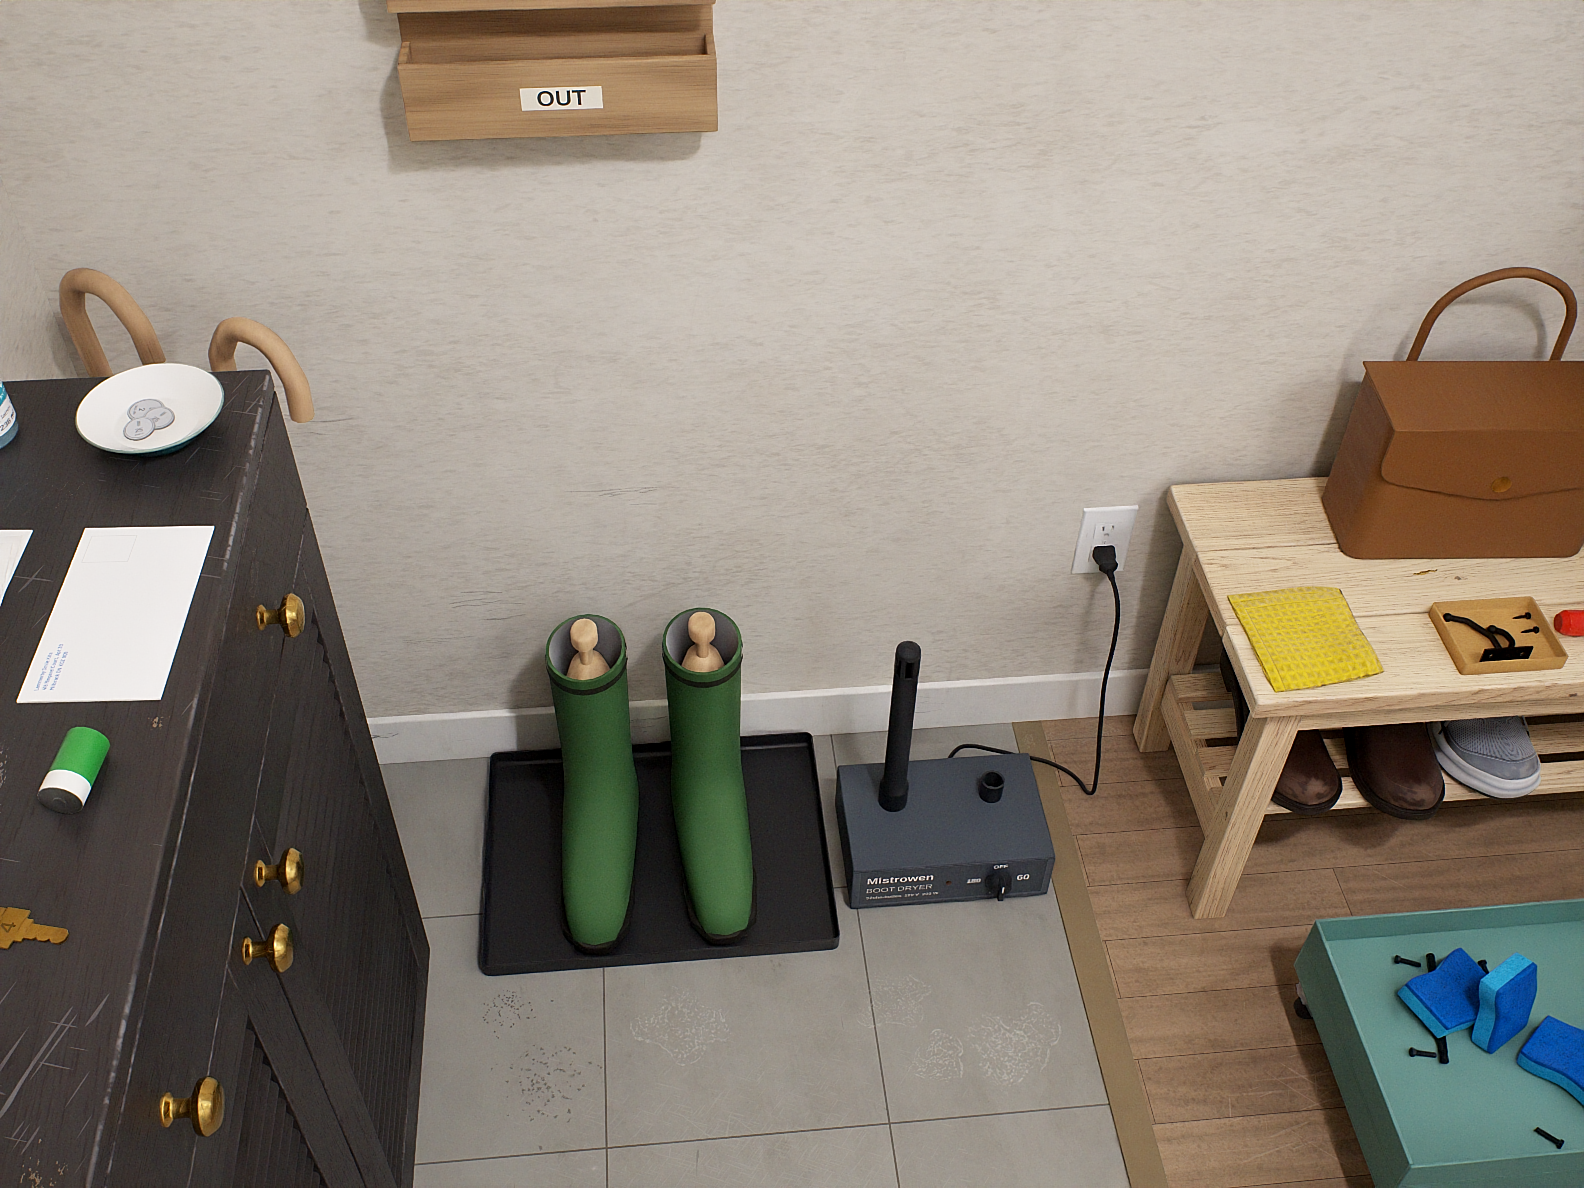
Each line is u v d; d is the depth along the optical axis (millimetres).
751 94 1521
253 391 1239
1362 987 1794
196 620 1062
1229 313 1771
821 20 1474
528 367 1727
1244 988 1950
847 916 2013
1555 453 1714
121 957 879
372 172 1540
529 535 1908
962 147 1585
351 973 1460
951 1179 1770
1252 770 1795
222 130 1492
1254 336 1798
